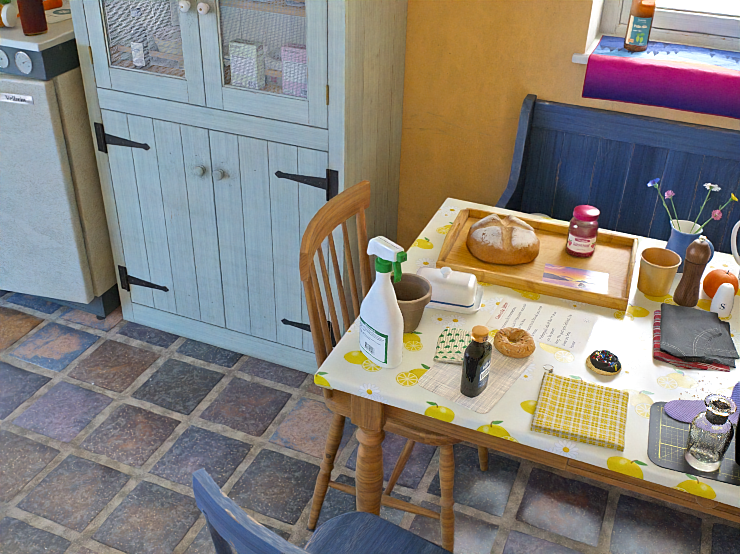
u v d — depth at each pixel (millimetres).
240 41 2300
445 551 1617
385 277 1531
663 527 2250
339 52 2146
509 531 2230
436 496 2331
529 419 1495
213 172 2477
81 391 2681
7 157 2625
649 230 2537
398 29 2476
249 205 2522
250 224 2559
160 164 2582
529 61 2446
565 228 2067
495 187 2696
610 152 2462
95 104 2565
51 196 2665
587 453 1427
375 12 2274
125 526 2213
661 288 1837
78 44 2474
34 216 2727
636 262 1980
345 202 2006
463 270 1889
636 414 1513
